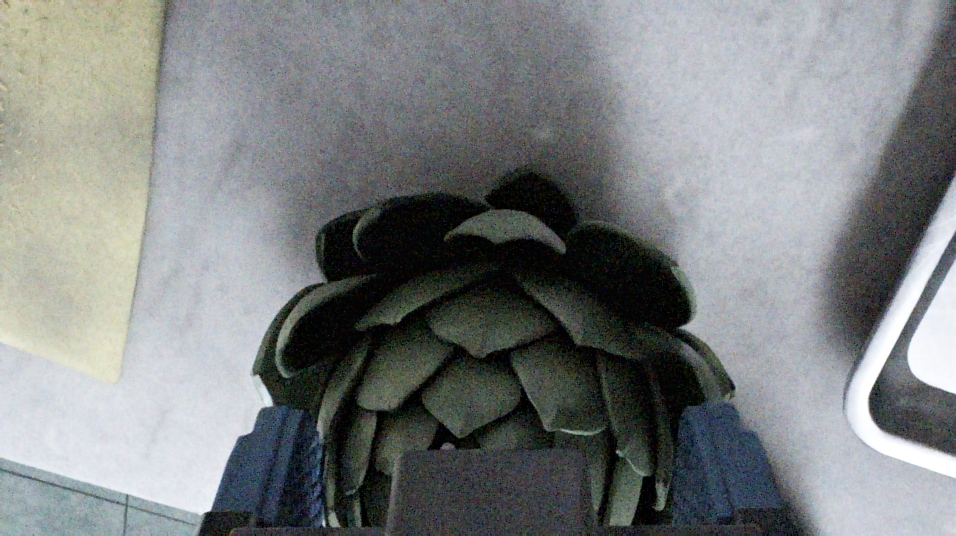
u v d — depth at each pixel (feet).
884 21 0.976
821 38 0.990
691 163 1.058
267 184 1.129
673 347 0.914
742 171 1.055
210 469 1.308
